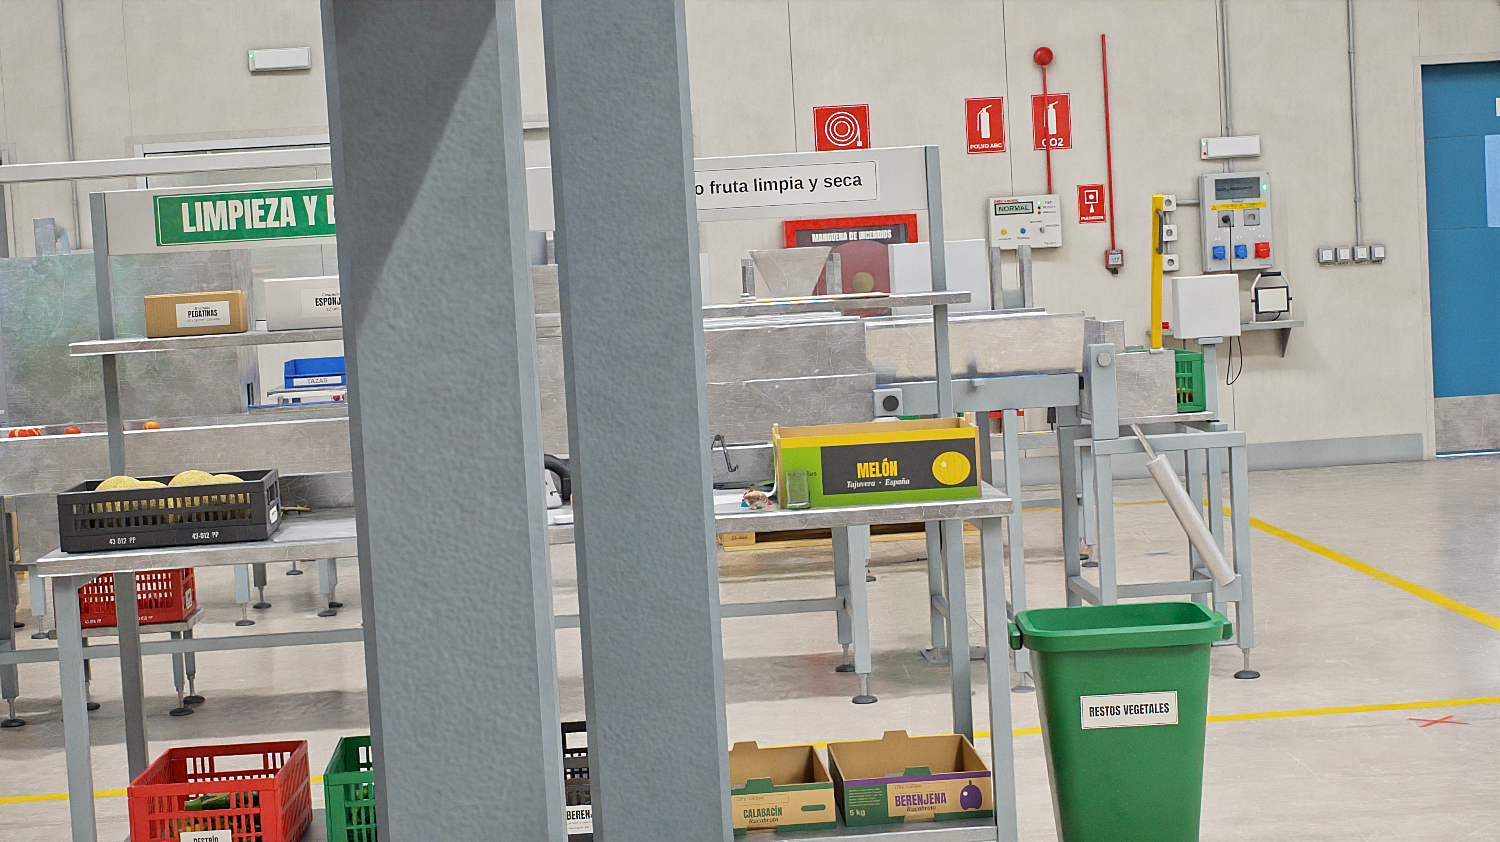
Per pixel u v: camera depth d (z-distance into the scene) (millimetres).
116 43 13453
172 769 5494
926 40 13680
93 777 7194
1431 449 13976
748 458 5677
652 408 720
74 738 4996
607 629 723
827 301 5428
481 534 547
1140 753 5353
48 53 13438
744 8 13617
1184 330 8273
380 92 540
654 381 719
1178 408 7762
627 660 724
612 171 715
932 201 5630
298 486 5628
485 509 547
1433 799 5992
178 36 13468
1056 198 13689
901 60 13680
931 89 13699
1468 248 14032
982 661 8277
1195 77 13771
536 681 550
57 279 9971
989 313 8250
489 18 540
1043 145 13748
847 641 8229
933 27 13677
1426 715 6985
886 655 8505
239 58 13493
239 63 13494
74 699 4991
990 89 13716
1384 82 13828
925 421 5357
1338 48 13802
